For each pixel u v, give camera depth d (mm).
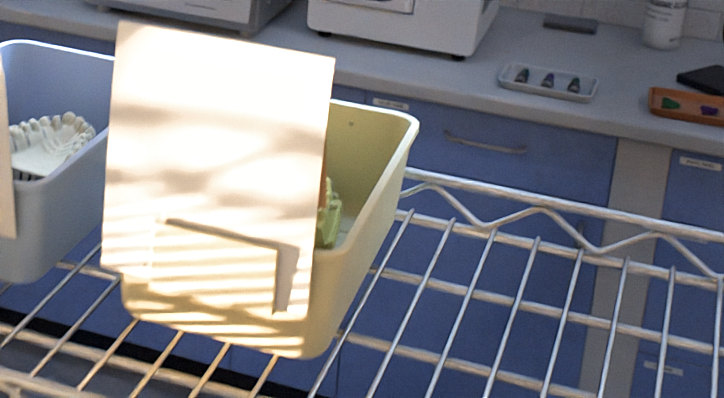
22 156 801
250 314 639
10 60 854
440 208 2952
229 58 608
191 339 3292
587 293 2871
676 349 2826
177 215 632
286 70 599
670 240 739
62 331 3527
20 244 681
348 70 2930
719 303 708
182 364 3406
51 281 3413
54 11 3209
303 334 632
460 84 2874
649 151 2743
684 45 3173
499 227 2910
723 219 2720
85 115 846
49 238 693
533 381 639
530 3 3360
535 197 762
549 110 2777
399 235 764
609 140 2769
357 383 3144
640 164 2757
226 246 622
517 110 2803
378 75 2907
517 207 2883
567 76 2911
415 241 2995
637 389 2882
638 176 2765
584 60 3047
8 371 579
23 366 3474
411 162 2951
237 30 3137
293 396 3303
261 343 642
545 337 2933
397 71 2931
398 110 2932
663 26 3110
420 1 2985
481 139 2875
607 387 2907
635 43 3172
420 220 793
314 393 617
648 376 2865
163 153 628
